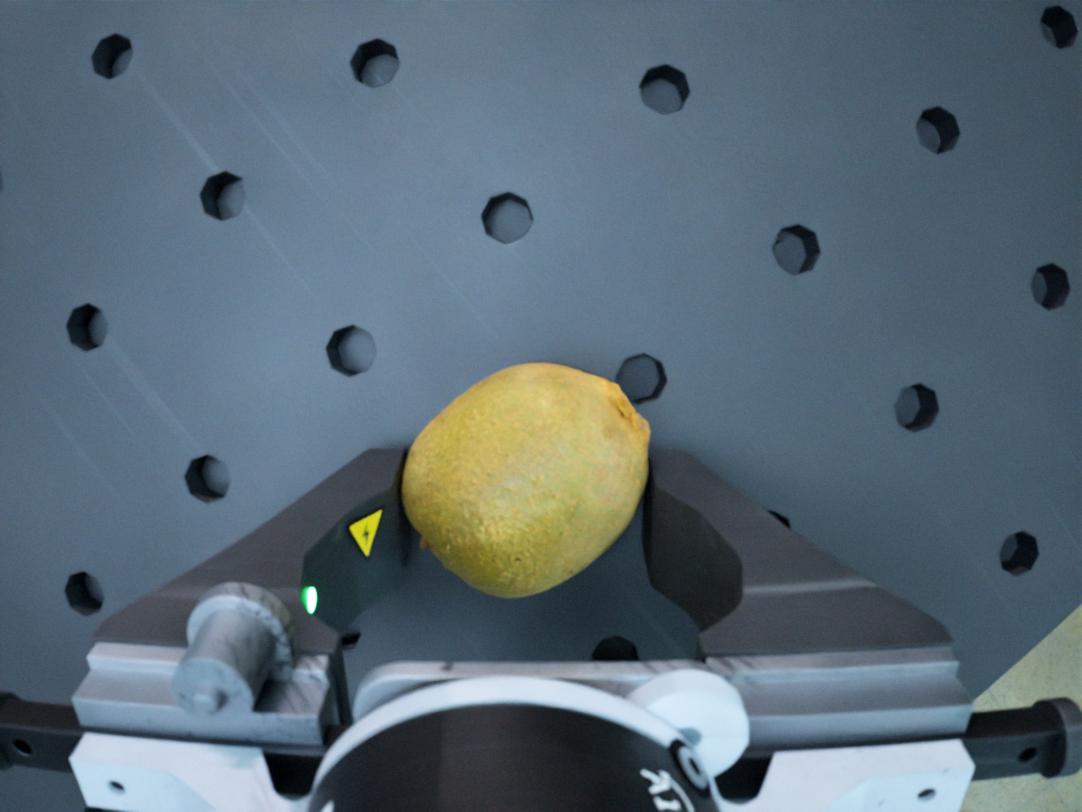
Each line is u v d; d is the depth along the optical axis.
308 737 0.119
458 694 0.098
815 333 0.212
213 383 0.212
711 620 0.169
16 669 0.220
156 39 0.204
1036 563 0.218
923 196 0.209
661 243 0.210
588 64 0.206
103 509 0.215
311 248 0.210
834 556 0.217
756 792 0.120
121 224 0.209
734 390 0.213
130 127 0.206
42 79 0.205
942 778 0.112
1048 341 0.212
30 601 0.218
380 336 0.212
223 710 0.112
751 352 0.212
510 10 0.204
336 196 0.208
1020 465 0.215
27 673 0.220
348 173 0.208
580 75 0.206
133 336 0.211
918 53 0.205
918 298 0.211
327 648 0.129
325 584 0.164
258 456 0.214
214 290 0.210
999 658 0.220
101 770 0.113
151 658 0.125
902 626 0.132
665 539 0.183
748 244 0.210
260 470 0.215
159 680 0.123
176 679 0.110
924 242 0.210
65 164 0.207
